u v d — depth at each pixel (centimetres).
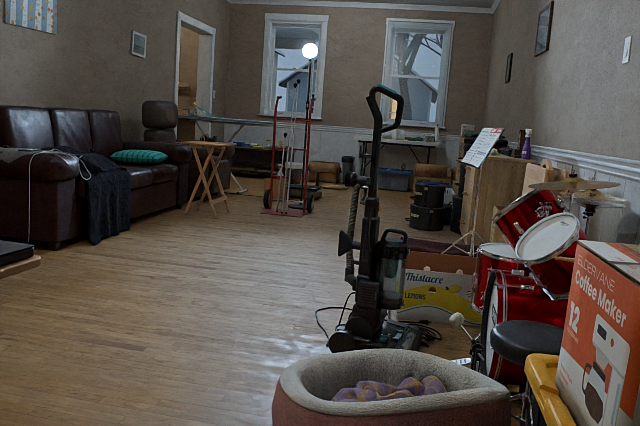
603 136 269.5
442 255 304.8
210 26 795.7
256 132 888.0
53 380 184.0
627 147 236.4
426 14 816.7
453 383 172.7
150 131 585.7
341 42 844.7
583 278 116.8
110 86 555.8
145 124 580.7
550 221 177.3
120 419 164.2
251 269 339.2
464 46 813.9
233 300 279.9
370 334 221.1
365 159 845.0
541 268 167.0
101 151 475.5
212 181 580.9
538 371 133.9
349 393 162.5
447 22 811.3
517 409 187.5
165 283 299.1
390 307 220.5
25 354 201.3
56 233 341.6
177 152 507.8
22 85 430.4
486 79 815.4
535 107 441.7
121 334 227.0
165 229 435.2
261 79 875.1
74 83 496.7
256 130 887.5
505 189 406.7
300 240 430.8
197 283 303.4
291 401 146.6
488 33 805.2
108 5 536.2
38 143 393.4
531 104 459.2
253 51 870.7
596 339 105.4
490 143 356.8
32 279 288.0
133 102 604.3
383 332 229.7
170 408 172.9
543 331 166.2
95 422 161.4
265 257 370.8
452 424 133.4
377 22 830.8
